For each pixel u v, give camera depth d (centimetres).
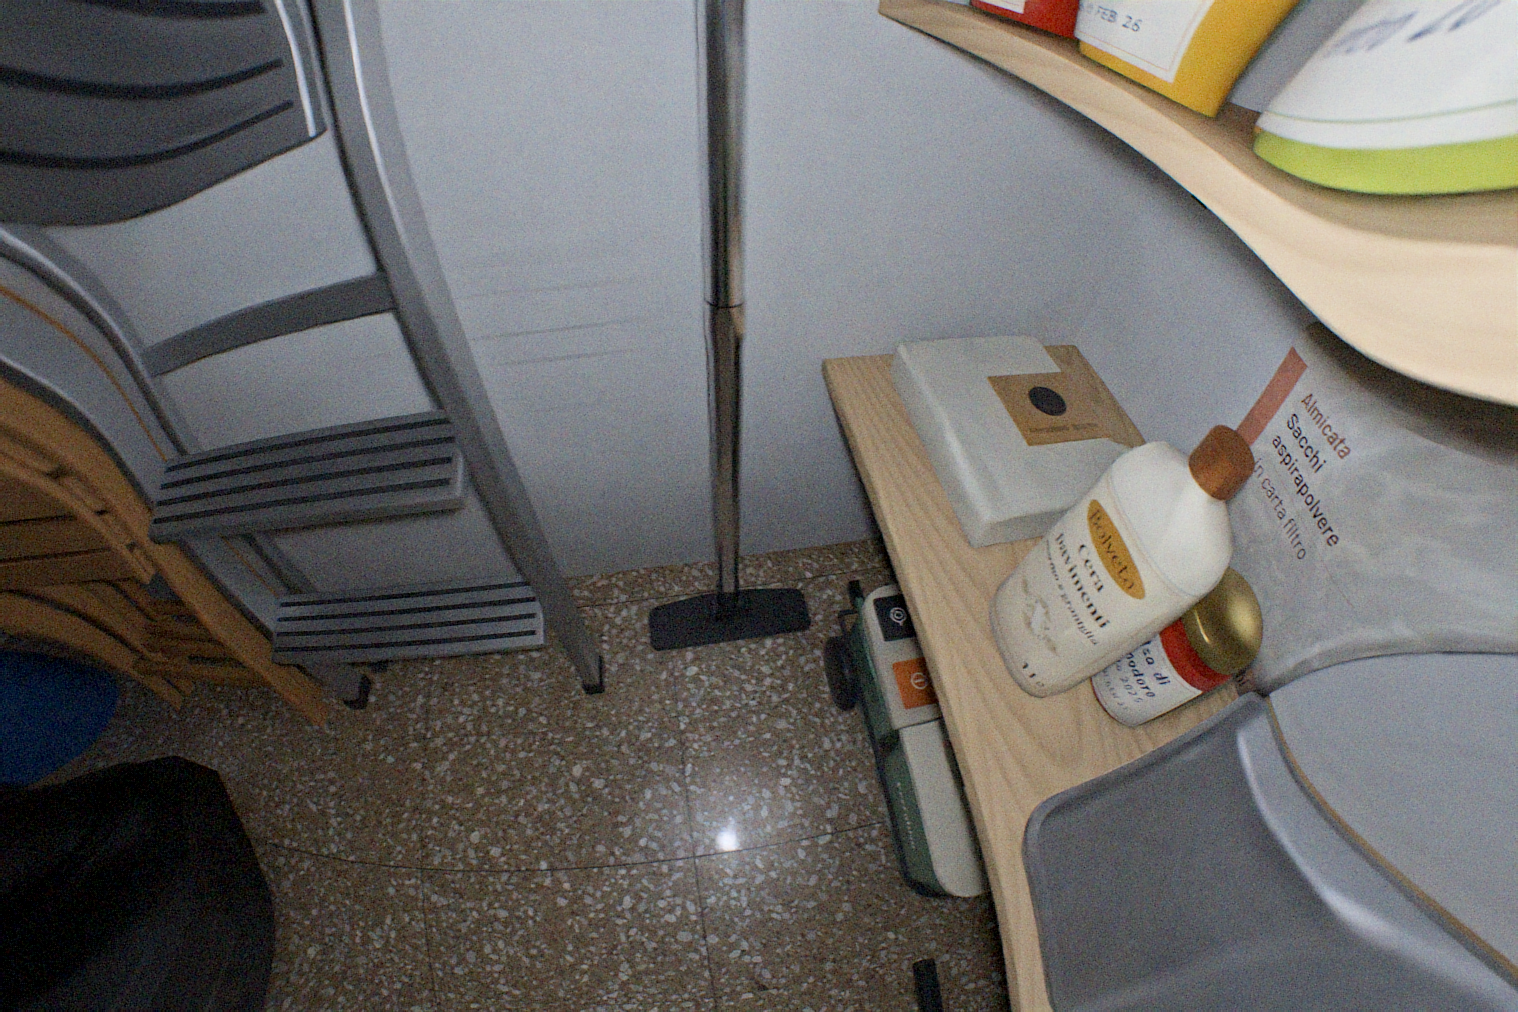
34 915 39.6
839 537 93.1
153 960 38.0
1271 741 27.5
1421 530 19.9
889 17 29.7
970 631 39.4
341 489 39.5
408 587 60.0
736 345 45.5
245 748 67.8
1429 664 22.9
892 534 44.7
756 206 43.3
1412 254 7.4
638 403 60.1
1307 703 28.8
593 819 67.6
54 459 31.6
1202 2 12.3
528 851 64.5
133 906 40.3
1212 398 41.7
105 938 39.1
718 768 72.2
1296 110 10.0
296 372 47.9
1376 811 25.4
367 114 22.9
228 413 49.5
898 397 54.7
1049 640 31.7
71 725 60.2
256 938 44.8
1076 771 32.4
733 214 36.9
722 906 61.0
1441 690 22.8
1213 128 14.8
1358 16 9.6
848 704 70.6
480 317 47.7
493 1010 49.2
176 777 48.6
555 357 53.1
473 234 41.1
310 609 57.9
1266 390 30.5
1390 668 24.1
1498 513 18.4
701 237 45.0
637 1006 52.0
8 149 20.7
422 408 55.3
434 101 31.8
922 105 37.3
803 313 53.3
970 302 54.7
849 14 31.2
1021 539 44.3
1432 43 8.5
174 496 38.4
